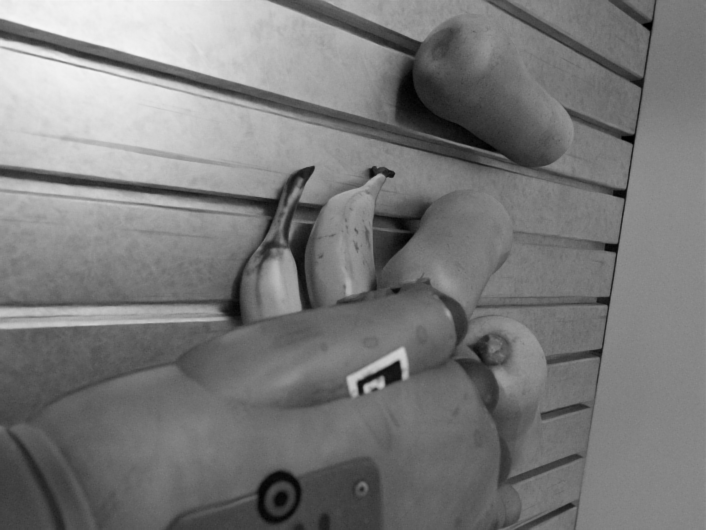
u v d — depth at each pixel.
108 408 0.075
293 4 0.243
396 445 0.091
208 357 0.085
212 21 0.210
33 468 0.062
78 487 0.064
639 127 0.439
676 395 0.404
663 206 0.419
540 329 0.393
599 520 0.454
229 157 0.223
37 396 0.190
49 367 0.191
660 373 0.415
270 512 0.076
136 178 0.201
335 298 0.204
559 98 0.366
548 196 0.375
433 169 0.299
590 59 0.404
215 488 0.073
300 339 0.091
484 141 0.300
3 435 0.065
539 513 0.431
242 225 0.231
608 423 0.451
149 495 0.070
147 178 0.203
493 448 0.108
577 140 0.388
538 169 0.375
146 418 0.074
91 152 0.190
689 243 0.400
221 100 0.218
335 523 0.082
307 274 0.216
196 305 0.235
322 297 0.206
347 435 0.087
